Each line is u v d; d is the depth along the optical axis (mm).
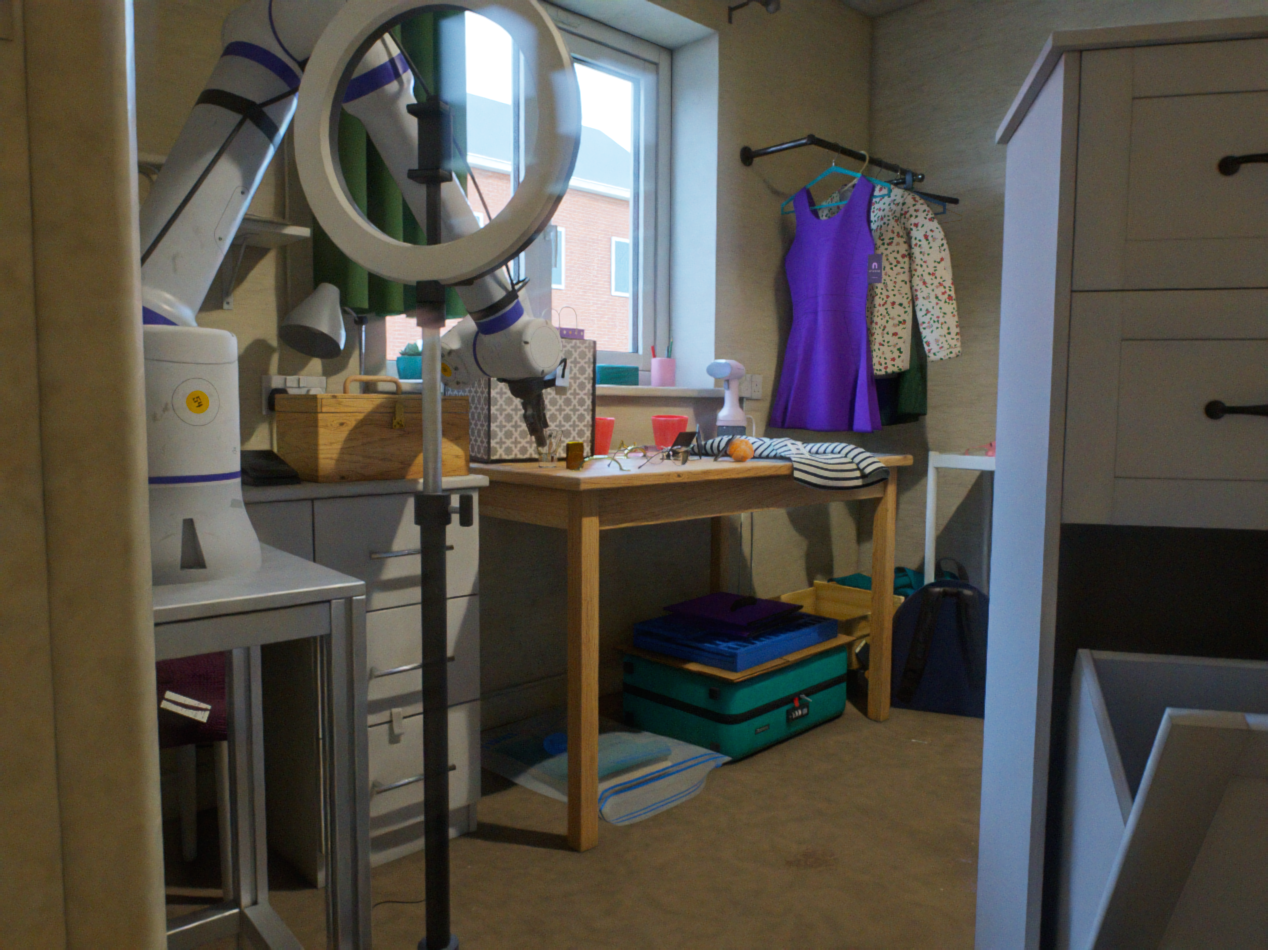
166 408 982
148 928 167
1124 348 909
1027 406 1040
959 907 1579
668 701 2312
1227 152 874
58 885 154
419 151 856
